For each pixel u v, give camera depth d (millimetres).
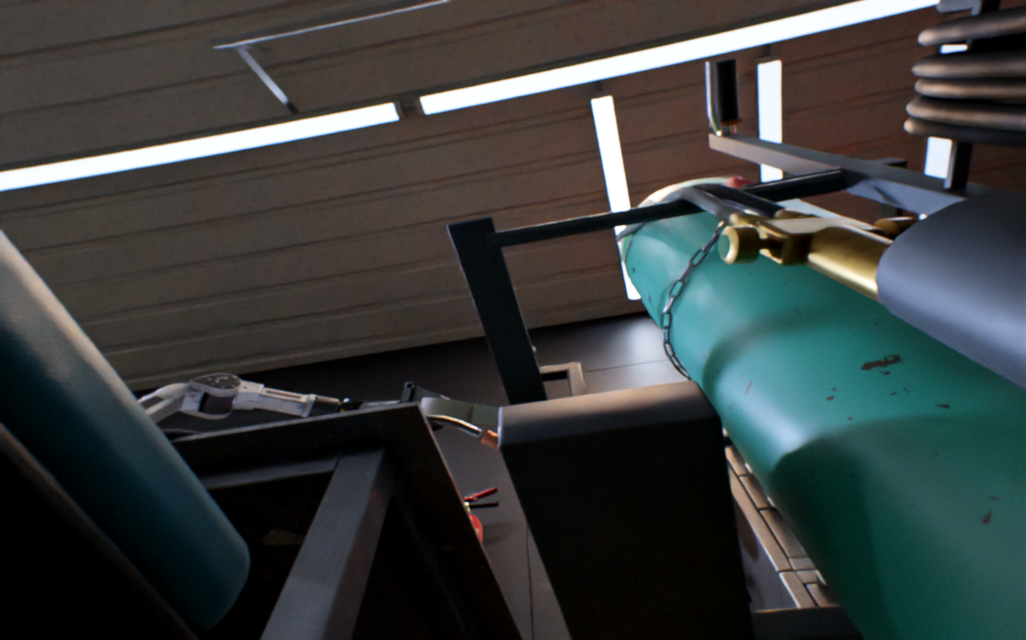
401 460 725
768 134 2630
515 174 2790
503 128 2689
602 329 3040
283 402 1194
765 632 431
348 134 2689
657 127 2671
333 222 2907
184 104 2630
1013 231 196
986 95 306
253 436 704
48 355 167
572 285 3085
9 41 2519
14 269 165
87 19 2472
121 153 2708
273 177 2793
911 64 2551
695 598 411
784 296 445
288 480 675
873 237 281
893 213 624
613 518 372
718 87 813
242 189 2824
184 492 205
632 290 3032
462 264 558
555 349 2923
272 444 711
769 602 1008
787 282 458
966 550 247
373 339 3282
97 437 177
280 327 3223
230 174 2799
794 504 353
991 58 295
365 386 2931
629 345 2816
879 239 278
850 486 307
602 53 2530
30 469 157
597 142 2698
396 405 688
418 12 2443
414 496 750
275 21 2465
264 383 3198
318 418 695
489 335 599
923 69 352
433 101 2556
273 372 3317
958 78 335
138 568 190
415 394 1177
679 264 616
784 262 315
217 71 2561
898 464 289
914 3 2387
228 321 3203
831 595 838
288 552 811
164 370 3392
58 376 169
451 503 763
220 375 1160
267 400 1188
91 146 2728
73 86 2601
